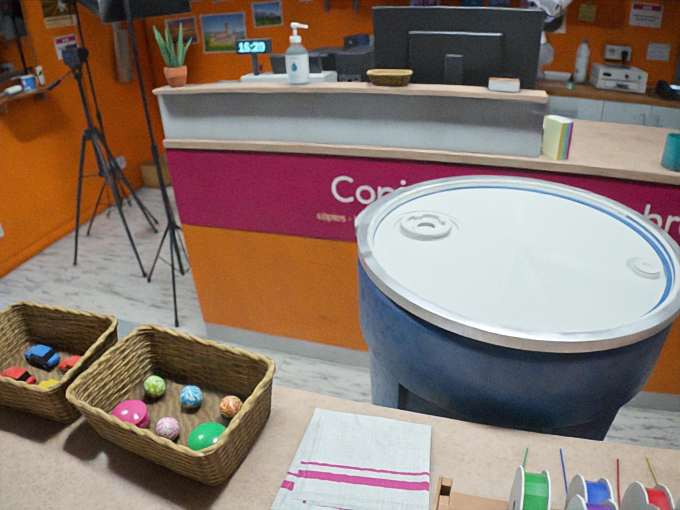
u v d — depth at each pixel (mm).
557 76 2842
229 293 1966
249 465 605
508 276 753
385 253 834
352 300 1790
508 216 947
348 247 1676
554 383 622
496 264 787
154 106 3974
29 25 2630
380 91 1364
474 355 638
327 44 3349
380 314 758
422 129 1408
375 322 786
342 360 1978
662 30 2630
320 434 644
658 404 1625
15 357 788
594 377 619
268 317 1968
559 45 2890
